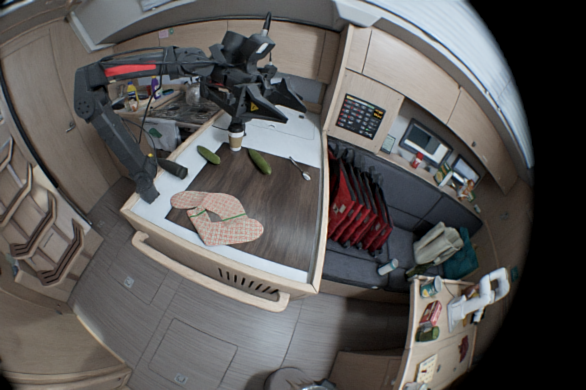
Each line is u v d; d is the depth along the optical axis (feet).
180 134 3.532
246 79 0.867
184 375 2.151
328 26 1.928
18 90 1.196
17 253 1.480
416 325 0.974
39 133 2.353
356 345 2.402
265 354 2.610
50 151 2.885
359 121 2.412
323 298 3.448
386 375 0.785
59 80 2.312
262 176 2.012
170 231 1.518
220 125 2.844
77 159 3.938
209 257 1.313
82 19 1.615
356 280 2.451
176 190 1.853
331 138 2.887
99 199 5.283
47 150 2.773
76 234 3.161
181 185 1.905
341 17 1.224
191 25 2.630
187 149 2.363
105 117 0.959
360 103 2.198
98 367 1.290
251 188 1.883
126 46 3.303
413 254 2.505
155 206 1.699
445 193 2.055
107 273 3.597
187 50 0.779
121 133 1.140
